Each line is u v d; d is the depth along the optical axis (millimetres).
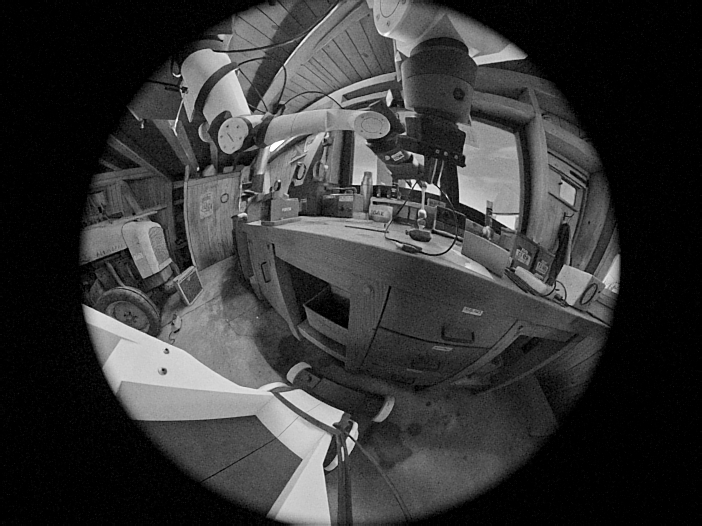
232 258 2030
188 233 745
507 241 208
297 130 115
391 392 390
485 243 141
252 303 1047
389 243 231
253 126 59
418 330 249
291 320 692
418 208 570
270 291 744
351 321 358
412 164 203
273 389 87
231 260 1931
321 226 361
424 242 272
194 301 543
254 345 600
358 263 240
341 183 977
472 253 181
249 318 847
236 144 64
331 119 128
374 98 302
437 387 236
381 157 209
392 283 214
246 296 1115
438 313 210
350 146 769
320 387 349
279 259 554
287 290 635
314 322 705
